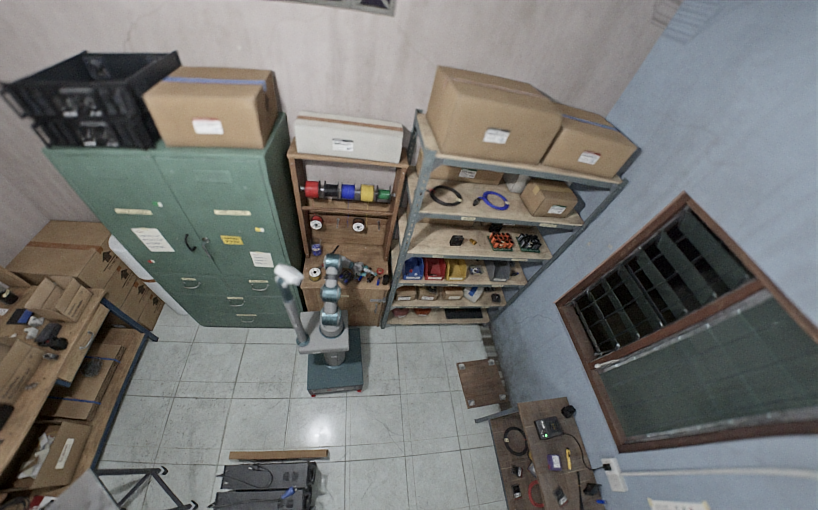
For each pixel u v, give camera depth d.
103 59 1.041
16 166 1.420
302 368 2.398
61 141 0.963
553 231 2.056
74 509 1.019
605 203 1.561
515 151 1.255
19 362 1.191
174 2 0.976
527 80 1.390
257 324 2.460
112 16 0.966
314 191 1.654
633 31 1.186
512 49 1.263
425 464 2.082
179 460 1.793
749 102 0.868
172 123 1.004
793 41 0.742
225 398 2.126
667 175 1.221
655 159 1.280
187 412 2.002
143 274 1.910
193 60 1.170
